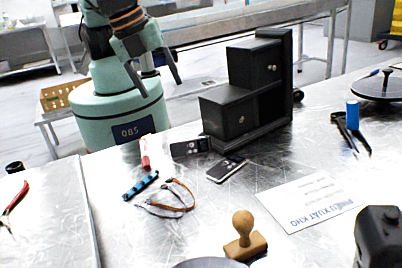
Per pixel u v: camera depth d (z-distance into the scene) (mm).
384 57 3701
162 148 750
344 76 1009
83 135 1078
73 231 426
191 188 595
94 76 1005
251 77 681
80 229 428
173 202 565
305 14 2812
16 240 426
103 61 993
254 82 688
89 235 416
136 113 1006
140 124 1026
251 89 695
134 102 989
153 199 581
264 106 815
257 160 648
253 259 432
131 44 517
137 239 496
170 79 4116
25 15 5304
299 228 468
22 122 3444
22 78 5382
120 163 715
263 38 731
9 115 3719
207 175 611
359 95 784
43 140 2934
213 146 704
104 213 564
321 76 3427
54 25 5539
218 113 671
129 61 572
